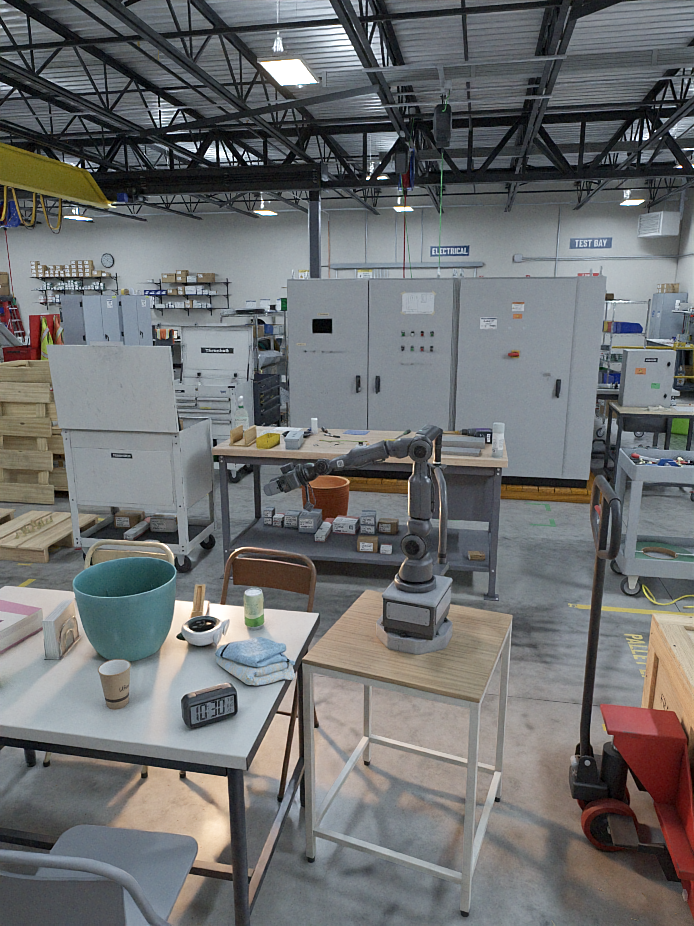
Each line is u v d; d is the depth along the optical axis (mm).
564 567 4588
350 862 2204
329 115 9195
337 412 6263
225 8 5758
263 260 16519
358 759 2694
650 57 5682
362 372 6127
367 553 4310
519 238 15266
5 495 6078
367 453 2012
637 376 6105
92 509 5876
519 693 3137
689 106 6764
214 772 1673
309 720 2069
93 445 4379
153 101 8562
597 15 5994
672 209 14532
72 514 4533
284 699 3097
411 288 5866
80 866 1237
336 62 7098
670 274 14841
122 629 1930
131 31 6250
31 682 1906
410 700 3086
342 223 15944
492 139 10657
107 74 7450
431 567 2081
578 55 5780
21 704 1803
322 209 15132
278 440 4297
